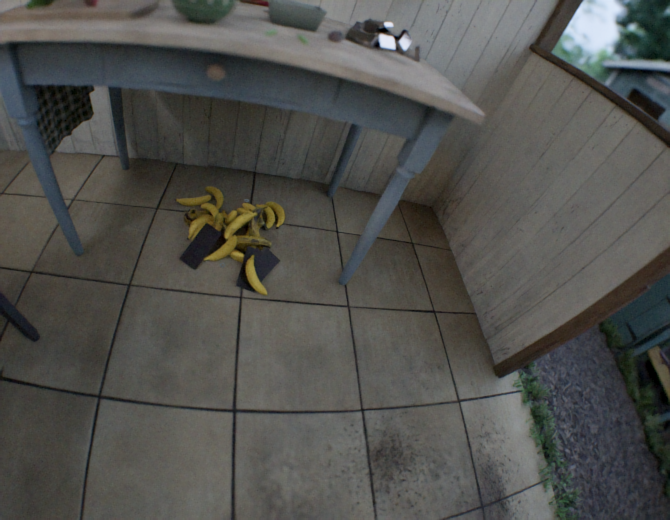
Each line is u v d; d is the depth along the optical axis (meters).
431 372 1.077
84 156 1.256
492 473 0.870
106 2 0.431
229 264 1.127
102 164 1.256
